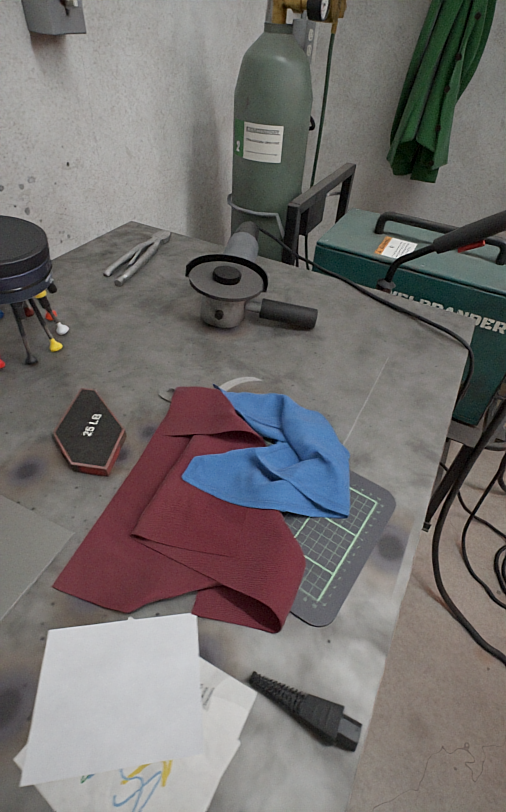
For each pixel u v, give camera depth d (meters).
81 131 0.828
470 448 1.067
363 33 1.480
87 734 0.318
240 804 0.296
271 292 0.803
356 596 0.405
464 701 1.114
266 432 0.526
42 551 0.416
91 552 0.420
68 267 0.831
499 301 0.900
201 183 1.239
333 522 0.458
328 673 0.357
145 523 0.434
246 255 0.784
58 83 0.753
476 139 1.508
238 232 0.847
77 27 0.692
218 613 0.386
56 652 0.356
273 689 0.337
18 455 0.501
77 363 0.626
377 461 0.525
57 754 0.309
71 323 0.697
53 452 0.507
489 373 1.002
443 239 0.774
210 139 1.201
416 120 1.405
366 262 0.983
